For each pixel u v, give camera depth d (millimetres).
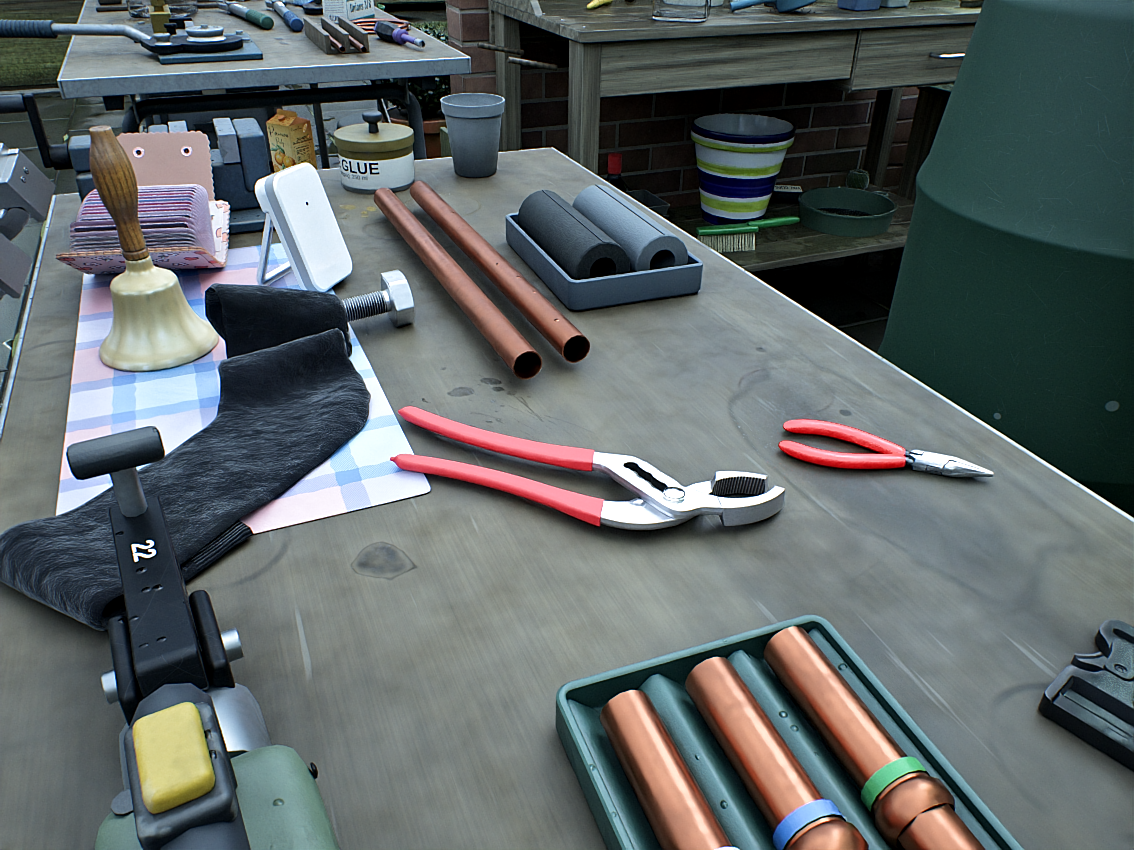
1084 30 789
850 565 451
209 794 197
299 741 354
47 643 397
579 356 625
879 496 502
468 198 965
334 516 479
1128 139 789
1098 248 826
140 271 606
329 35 1458
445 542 462
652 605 423
